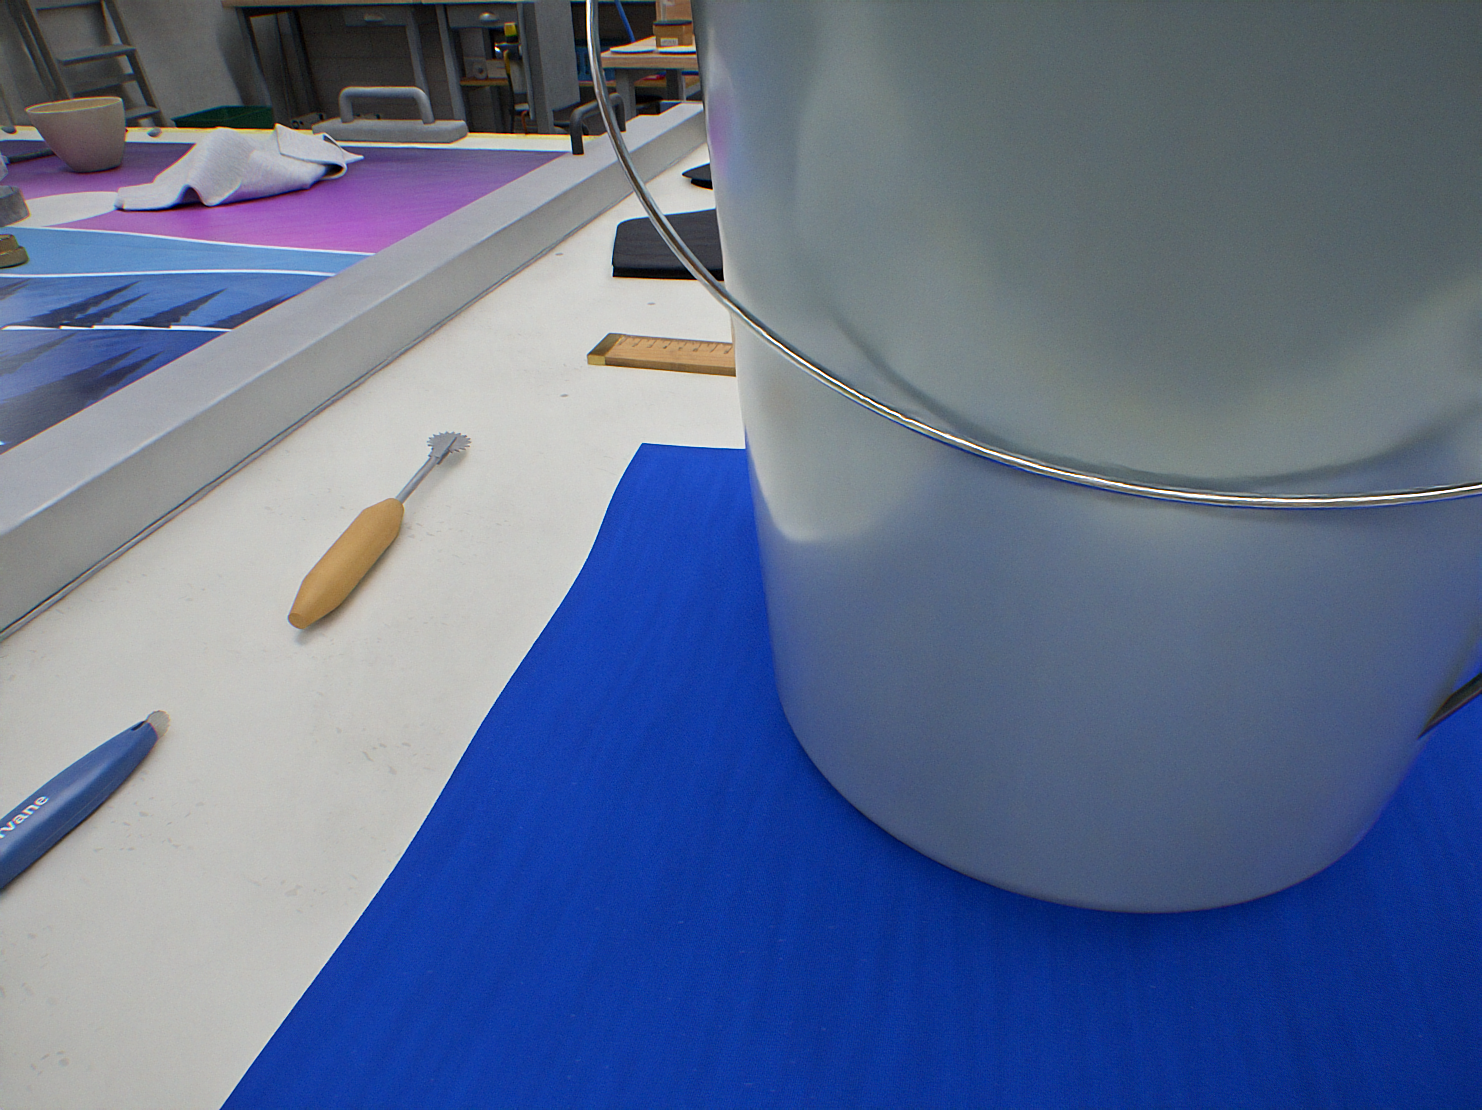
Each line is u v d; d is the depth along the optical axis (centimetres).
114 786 31.4
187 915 27.7
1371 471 17.2
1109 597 19.8
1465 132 13.6
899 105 16.5
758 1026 24.6
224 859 29.4
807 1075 23.6
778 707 34.5
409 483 46.2
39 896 28.3
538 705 34.8
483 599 40.4
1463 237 14.5
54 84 378.7
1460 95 13.3
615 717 34.3
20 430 54.6
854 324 19.7
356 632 38.7
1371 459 17.0
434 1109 23.0
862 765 27.6
